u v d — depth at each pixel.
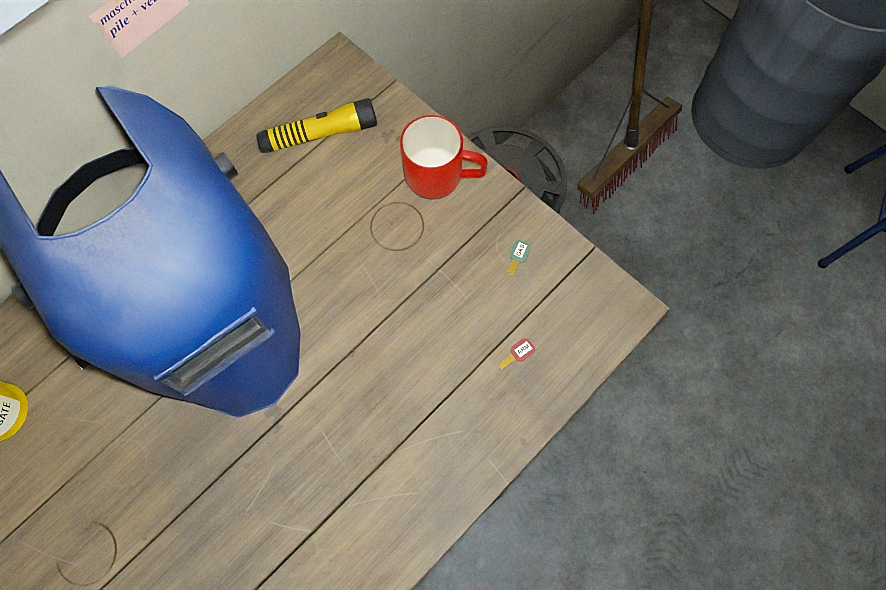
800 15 1.448
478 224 0.936
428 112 0.996
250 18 0.903
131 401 0.859
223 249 0.636
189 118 0.949
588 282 0.907
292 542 0.802
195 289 0.621
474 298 0.901
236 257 0.645
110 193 0.933
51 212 0.692
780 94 1.659
